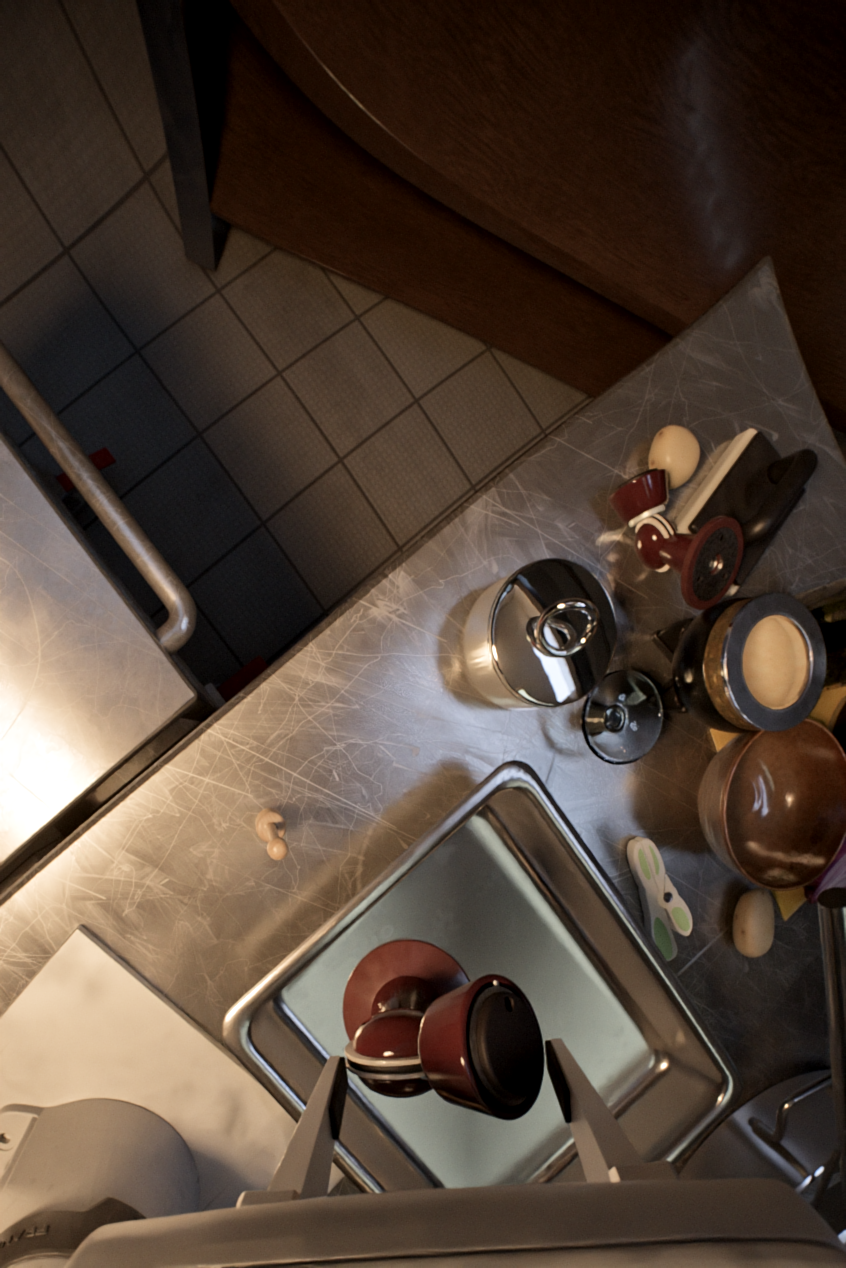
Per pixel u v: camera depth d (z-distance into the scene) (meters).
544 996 0.537
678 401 0.492
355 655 0.475
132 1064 0.477
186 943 0.481
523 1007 0.234
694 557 0.433
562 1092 0.210
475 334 1.200
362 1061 0.238
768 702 0.471
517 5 0.892
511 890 0.519
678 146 0.949
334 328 1.303
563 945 0.533
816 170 0.991
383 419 1.347
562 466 0.483
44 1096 0.469
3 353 0.489
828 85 0.979
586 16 0.909
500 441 1.396
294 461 1.328
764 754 0.521
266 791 0.476
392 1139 0.527
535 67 0.902
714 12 0.939
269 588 1.353
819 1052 0.620
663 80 0.935
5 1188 0.391
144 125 1.201
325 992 0.503
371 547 1.378
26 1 1.171
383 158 0.904
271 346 1.287
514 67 0.897
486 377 1.371
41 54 1.175
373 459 1.355
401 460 1.365
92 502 0.520
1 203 1.177
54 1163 0.416
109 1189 0.407
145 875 0.469
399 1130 0.530
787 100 0.971
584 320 1.231
